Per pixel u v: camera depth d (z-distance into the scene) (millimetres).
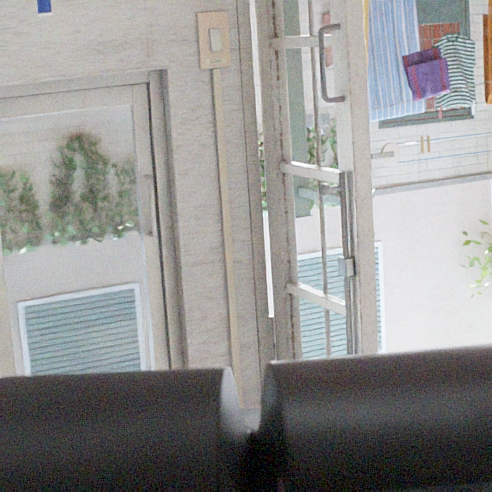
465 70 6686
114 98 2263
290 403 81
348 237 2070
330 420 80
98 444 80
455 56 6611
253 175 2368
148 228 2339
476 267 13044
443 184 8737
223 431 82
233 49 2306
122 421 81
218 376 84
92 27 2171
